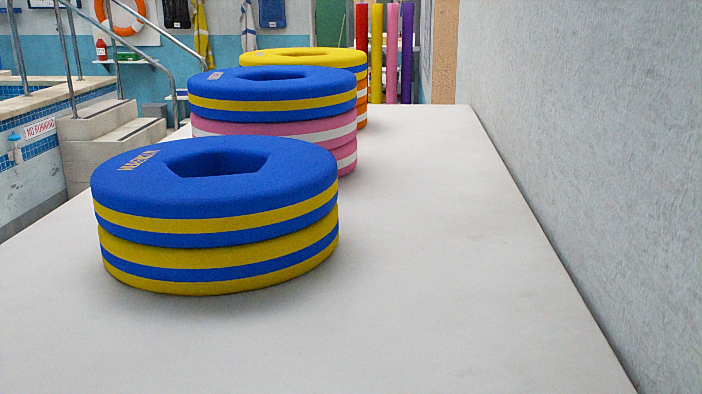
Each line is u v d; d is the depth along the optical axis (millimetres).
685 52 282
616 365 341
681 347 282
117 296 424
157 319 394
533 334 372
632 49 345
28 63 7435
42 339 374
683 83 283
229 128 620
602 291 389
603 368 339
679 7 289
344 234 523
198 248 412
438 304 407
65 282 445
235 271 415
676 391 287
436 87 2409
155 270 416
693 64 274
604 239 386
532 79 600
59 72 7442
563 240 480
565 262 474
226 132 623
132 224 410
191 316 397
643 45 330
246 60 854
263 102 604
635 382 335
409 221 550
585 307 402
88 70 7407
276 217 417
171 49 7246
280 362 347
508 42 735
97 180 440
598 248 397
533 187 588
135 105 5533
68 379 336
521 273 449
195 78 667
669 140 297
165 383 330
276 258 426
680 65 287
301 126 620
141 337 374
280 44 7130
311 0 6984
